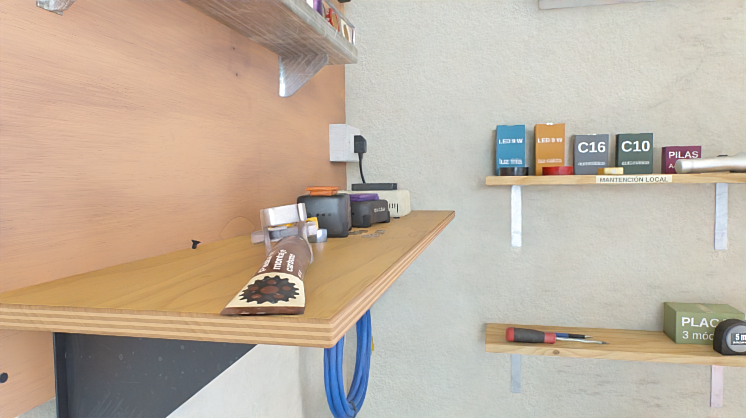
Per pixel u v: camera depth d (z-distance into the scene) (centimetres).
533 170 126.9
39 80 43.5
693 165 105.9
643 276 122.9
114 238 52.1
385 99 133.6
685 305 117.8
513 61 126.4
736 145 117.2
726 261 119.0
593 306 125.7
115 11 52.3
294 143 98.9
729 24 116.1
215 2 63.5
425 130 131.9
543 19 124.4
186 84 64.3
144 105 56.6
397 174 134.1
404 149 133.3
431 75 130.8
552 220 126.6
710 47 117.1
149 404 44.4
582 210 125.0
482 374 132.4
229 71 74.7
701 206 119.4
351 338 139.4
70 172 46.7
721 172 118.1
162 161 59.7
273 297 34.2
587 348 111.1
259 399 88.4
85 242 48.4
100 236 50.3
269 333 32.0
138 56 55.6
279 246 40.6
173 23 61.7
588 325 126.2
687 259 120.7
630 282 123.6
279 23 72.4
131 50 54.6
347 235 73.3
